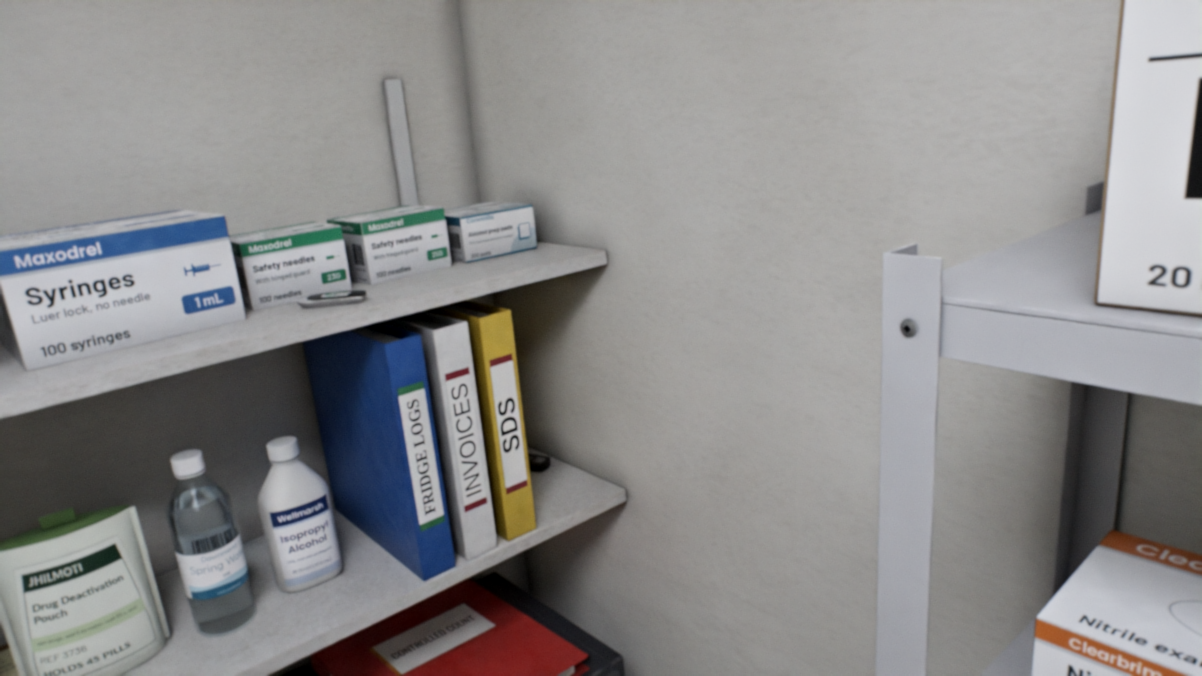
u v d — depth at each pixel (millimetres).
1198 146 328
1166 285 348
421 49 1161
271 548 955
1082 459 665
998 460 727
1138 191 347
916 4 682
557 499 1146
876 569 861
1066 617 456
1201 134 326
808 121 789
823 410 863
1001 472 728
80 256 749
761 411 931
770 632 1010
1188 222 337
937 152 700
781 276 862
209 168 1007
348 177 1124
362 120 1123
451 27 1185
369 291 941
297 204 1085
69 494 967
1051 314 372
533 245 1112
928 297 413
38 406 684
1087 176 616
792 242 840
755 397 932
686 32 876
